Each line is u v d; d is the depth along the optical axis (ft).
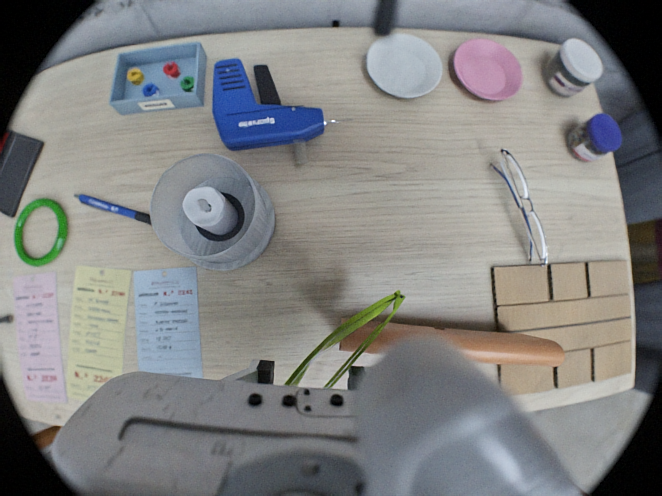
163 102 1.101
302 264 1.111
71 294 1.074
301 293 1.101
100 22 1.053
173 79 1.162
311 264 1.112
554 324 1.089
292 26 1.244
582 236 1.155
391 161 1.160
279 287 1.101
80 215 1.105
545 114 1.206
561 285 1.106
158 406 0.392
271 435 0.375
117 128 1.145
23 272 1.074
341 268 1.114
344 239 1.125
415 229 1.136
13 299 1.061
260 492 0.289
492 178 1.166
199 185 1.084
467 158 1.171
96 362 1.050
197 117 1.157
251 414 0.404
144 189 1.122
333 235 1.125
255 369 0.594
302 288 1.103
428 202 1.148
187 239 1.064
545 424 3.871
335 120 1.171
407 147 1.168
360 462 0.293
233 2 1.088
